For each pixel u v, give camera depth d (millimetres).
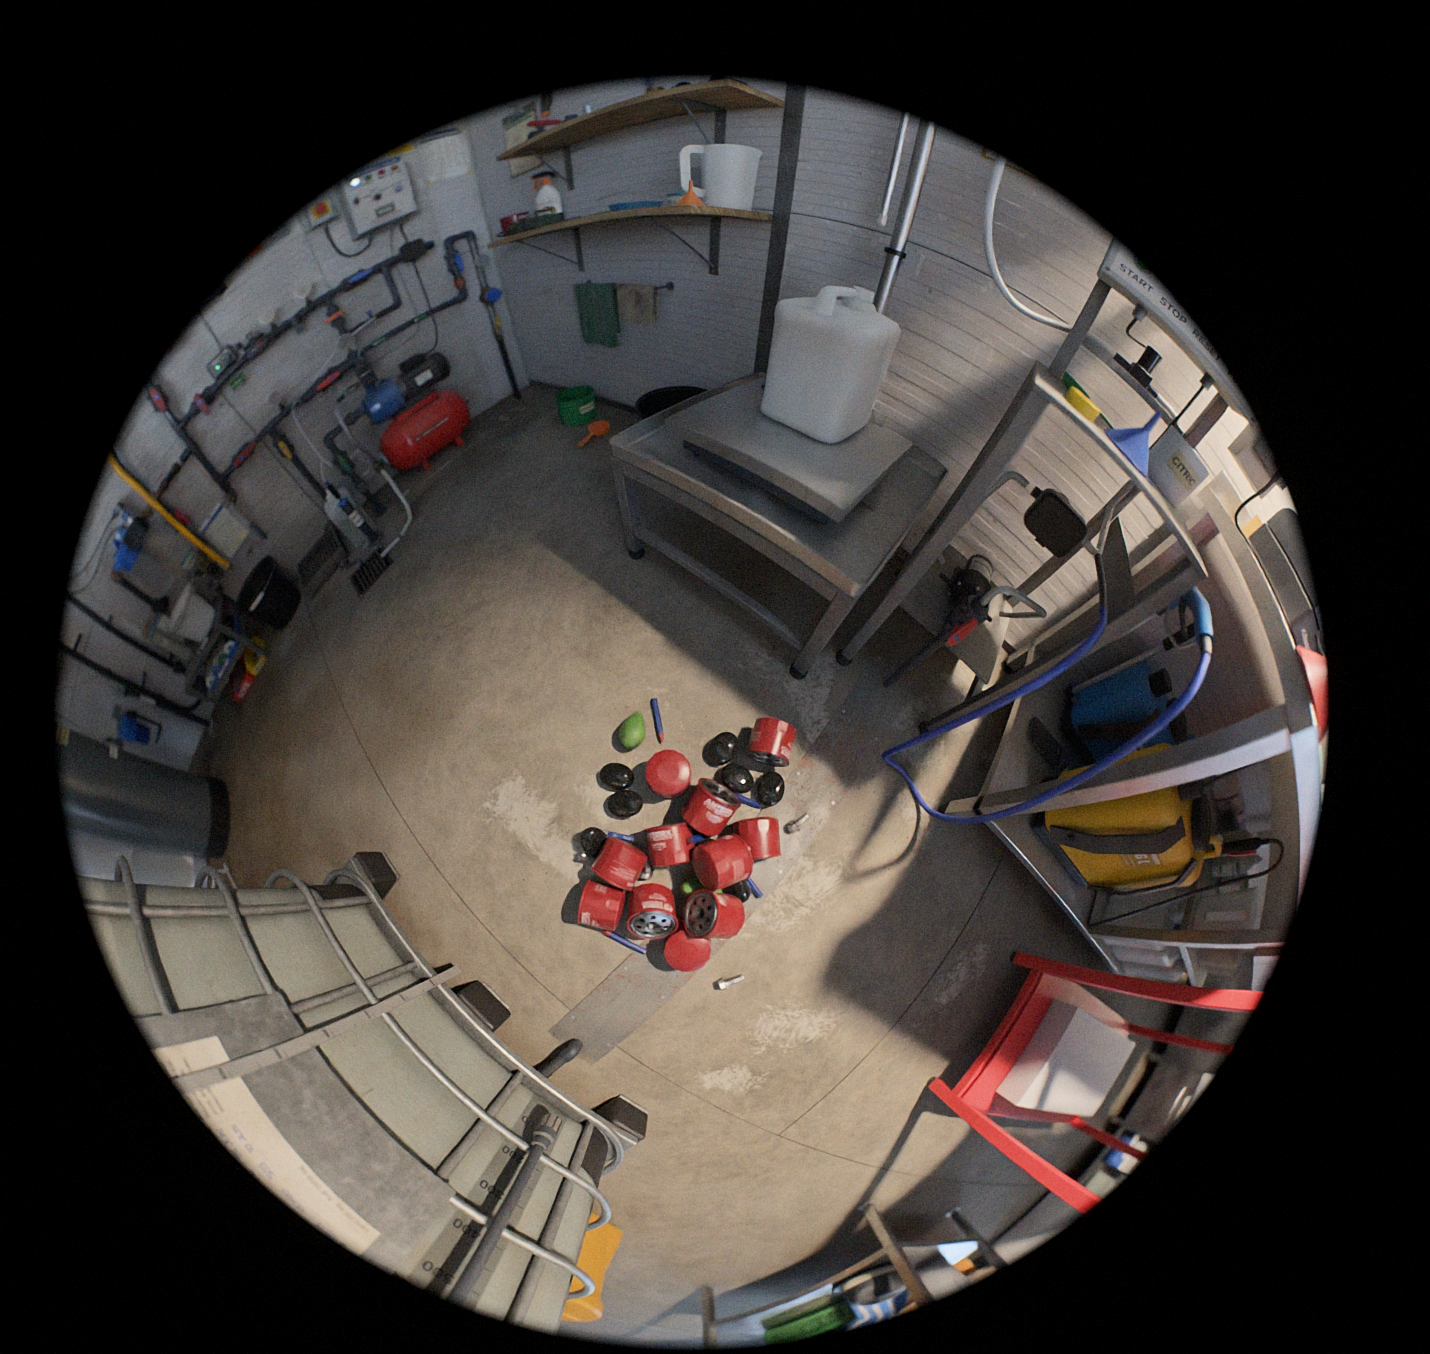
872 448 590
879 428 622
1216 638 261
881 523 644
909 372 551
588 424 1266
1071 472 431
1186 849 237
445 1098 311
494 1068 462
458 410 1028
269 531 800
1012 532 680
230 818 725
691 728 880
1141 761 271
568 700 897
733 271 532
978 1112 358
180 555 409
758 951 728
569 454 1195
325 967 345
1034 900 726
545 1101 460
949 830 804
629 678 915
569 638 947
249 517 667
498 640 946
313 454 780
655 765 767
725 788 793
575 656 931
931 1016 647
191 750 765
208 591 590
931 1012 651
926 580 776
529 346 1173
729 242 445
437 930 711
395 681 910
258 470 585
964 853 784
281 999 199
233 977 154
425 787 822
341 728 862
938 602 758
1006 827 640
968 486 366
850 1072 611
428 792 818
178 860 453
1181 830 244
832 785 839
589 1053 633
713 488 656
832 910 754
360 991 374
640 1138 470
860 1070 609
